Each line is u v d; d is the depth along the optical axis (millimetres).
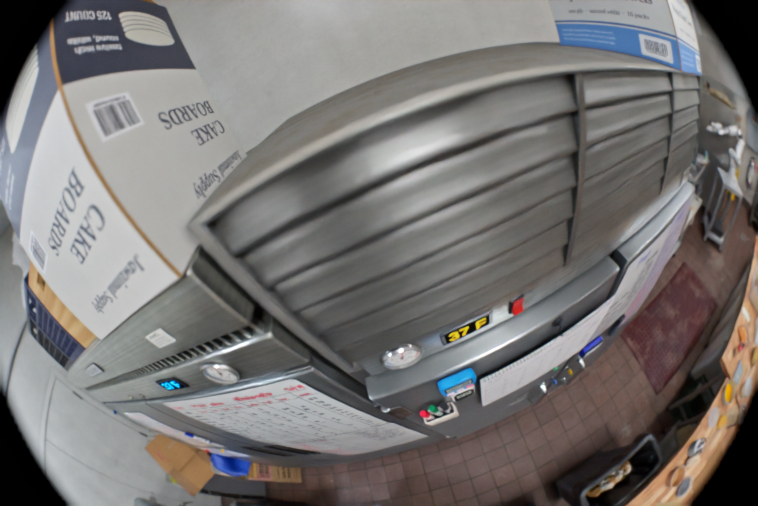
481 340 426
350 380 480
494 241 284
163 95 210
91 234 134
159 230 182
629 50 223
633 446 444
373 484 1400
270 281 247
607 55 220
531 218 275
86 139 91
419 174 217
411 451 1538
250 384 384
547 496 837
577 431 1092
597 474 480
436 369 421
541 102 183
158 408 450
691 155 272
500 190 243
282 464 1283
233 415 474
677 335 959
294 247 233
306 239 232
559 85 173
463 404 625
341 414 536
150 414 497
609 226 329
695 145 243
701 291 931
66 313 208
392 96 247
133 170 156
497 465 1209
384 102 230
